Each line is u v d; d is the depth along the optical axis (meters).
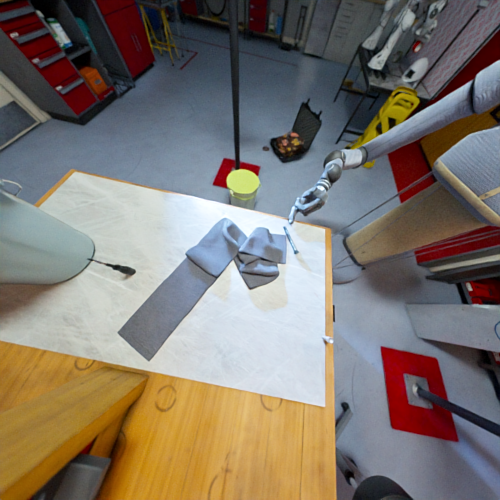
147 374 0.396
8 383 0.362
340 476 0.954
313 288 0.537
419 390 1.143
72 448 0.218
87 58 1.930
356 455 1.000
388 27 2.818
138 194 0.615
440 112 0.557
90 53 1.880
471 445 1.087
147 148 1.927
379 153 0.758
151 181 1.723
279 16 3.607
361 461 0.991
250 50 3.616
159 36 3.363
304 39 3.989
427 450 1.049
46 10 1.629
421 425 1.092
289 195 1.869
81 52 1.763
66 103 1.734
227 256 0.543
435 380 1.218
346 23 3.384
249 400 0.398
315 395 0.416
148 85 2.517
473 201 0.532
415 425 1.088
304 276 0.552
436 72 1.805
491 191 0.490
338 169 0.563
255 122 2.425
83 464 0.235
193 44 3.391
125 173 1.728
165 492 0.323
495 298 1.365
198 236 0.569
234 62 0.997
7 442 0.191
